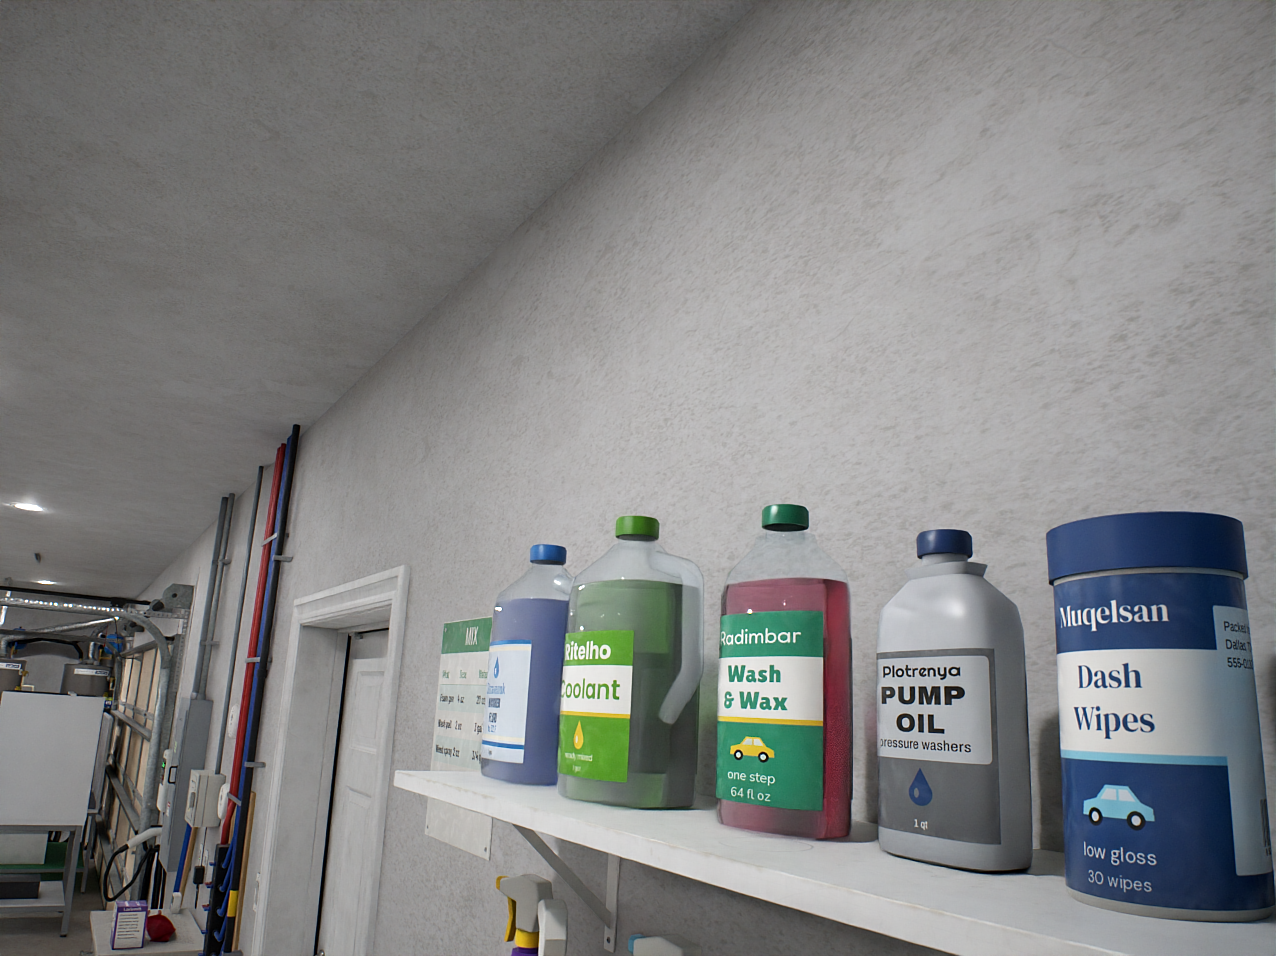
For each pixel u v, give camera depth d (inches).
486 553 65.44
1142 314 26.38
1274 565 22.17
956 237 33.09
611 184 58.62
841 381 37.05
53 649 417.68
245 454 145.29
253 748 116.48
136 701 288.15
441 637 70.18
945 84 34.82
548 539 57.31
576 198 62.98
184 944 126.55
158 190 68.22
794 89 43.30
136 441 140.59
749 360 42.64
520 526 61.25
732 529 41.50
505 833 55.35
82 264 80.94
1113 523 18.81
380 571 86.94
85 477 167.68
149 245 77.00
